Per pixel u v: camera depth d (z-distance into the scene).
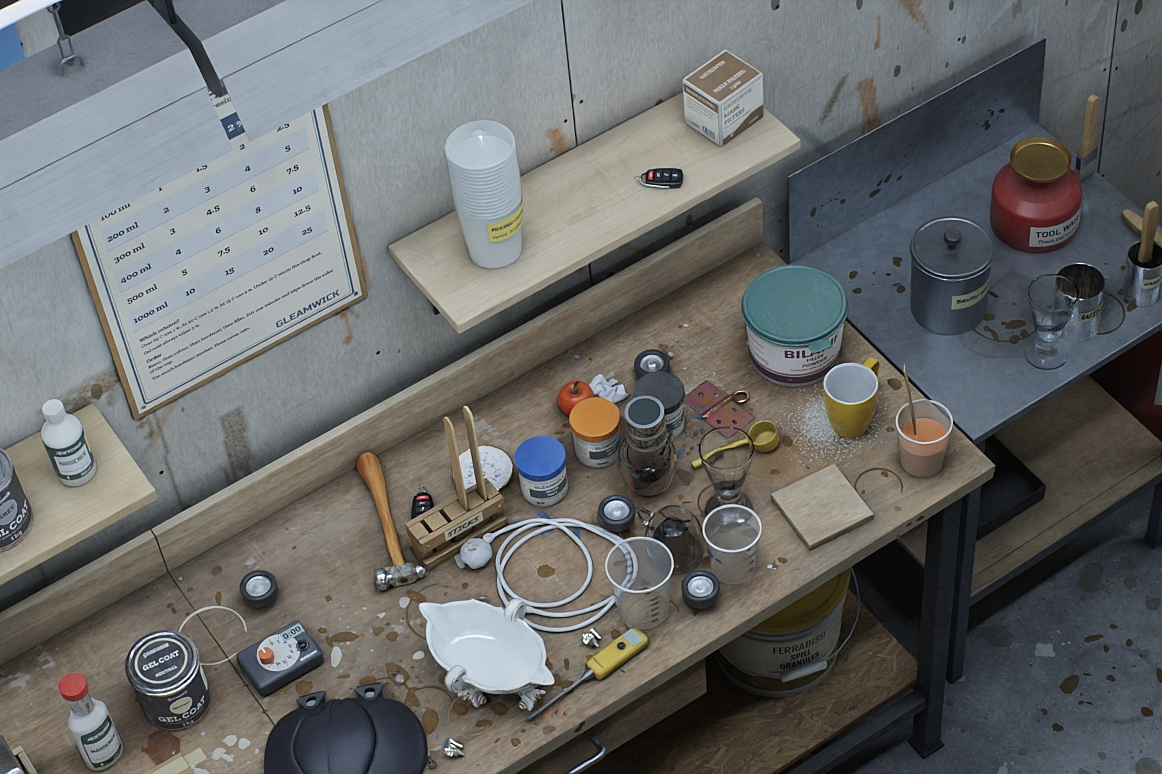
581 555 3.732
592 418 3.795
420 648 3.640
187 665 3.506
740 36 3.824
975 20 4.173
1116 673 4.556
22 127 2.345
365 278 3.672
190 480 3.735
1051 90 4.461
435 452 3.890
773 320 3.847
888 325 4.125
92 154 2.371
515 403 3.945
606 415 3.797
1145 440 4.566
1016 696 4.542
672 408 3.802
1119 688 4.533
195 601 3.730
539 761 3.593
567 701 3.557
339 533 3.796
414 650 3.638
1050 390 4.003
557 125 3.704
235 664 3.646
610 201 3.673
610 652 3.584
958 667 4.538
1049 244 4.189
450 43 3.450
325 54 2.460
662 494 3.798
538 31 3.542
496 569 3.713
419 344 3.852
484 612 3.588
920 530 4.470
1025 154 4.160
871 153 4.169
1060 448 4.570
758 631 4.133
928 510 3.747
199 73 2.408
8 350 3.324
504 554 3.744
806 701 4.319
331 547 3.779
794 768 4.250
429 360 3.893
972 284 4.005
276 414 3.755
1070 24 4.356
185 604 3.727
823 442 3.841
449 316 3.545
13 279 3.244
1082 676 4.558
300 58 2.449
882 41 4.054
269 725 3.568
